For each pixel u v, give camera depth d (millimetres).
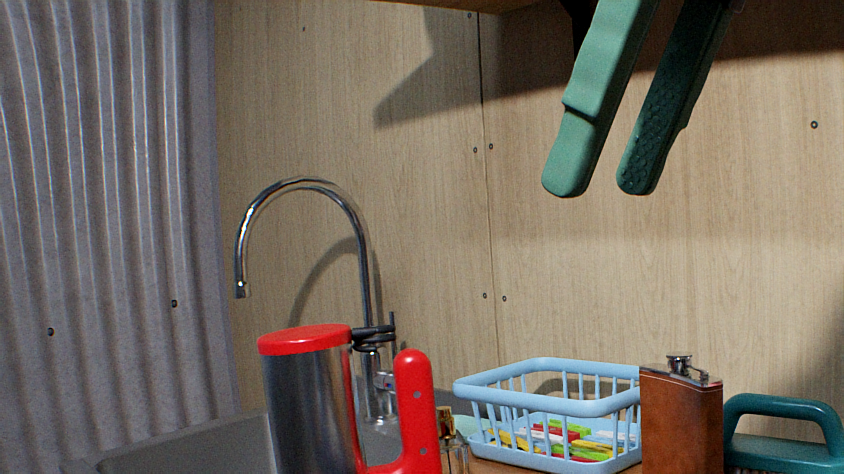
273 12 1274
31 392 1354
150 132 1439
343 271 1280
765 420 821
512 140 957
